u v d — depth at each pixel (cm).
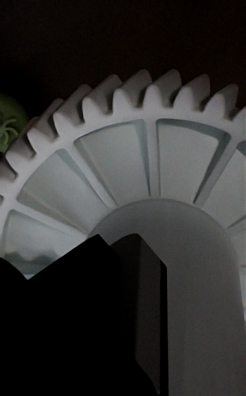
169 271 14.8
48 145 17.7
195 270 15.1
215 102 17.3
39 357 8.1
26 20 27.4
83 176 18.3
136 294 11.6
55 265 12.5
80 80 28.6
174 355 12.2
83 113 17.5
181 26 28.4
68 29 27.7
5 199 18.1
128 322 11.1
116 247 13.4
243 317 15.5
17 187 18.0
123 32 28.1
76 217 18.4
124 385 9.1
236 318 14.7
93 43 28.1
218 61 29.2
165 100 17.5
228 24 28.6
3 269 8.5
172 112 17.4
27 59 28.0
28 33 27.6
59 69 28.3
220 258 16.4
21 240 19.0
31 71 28.2
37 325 8.4
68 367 9.6
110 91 18.2
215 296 14.6
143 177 18.1
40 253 18.9
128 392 9.1
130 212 17.6
